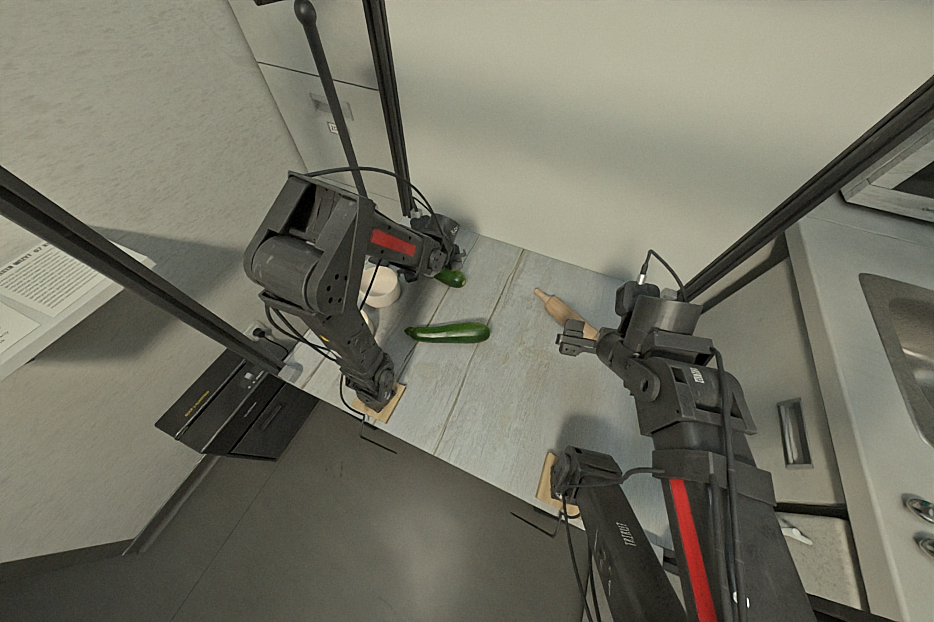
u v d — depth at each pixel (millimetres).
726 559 176
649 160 526
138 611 959
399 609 976
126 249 572
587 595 961
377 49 543
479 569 1035
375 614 968
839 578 406
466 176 711
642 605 242
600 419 582
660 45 408
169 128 702
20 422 651
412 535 1081
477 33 481
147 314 799
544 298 702
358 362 394
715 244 597
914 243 669
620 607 257
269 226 256
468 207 787
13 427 644
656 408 257
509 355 651
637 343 317
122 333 763
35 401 661
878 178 661
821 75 372
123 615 953
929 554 361
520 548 1068
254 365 975
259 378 952
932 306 580
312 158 1023
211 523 1086
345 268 263
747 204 518
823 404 499
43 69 519
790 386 585
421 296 729
